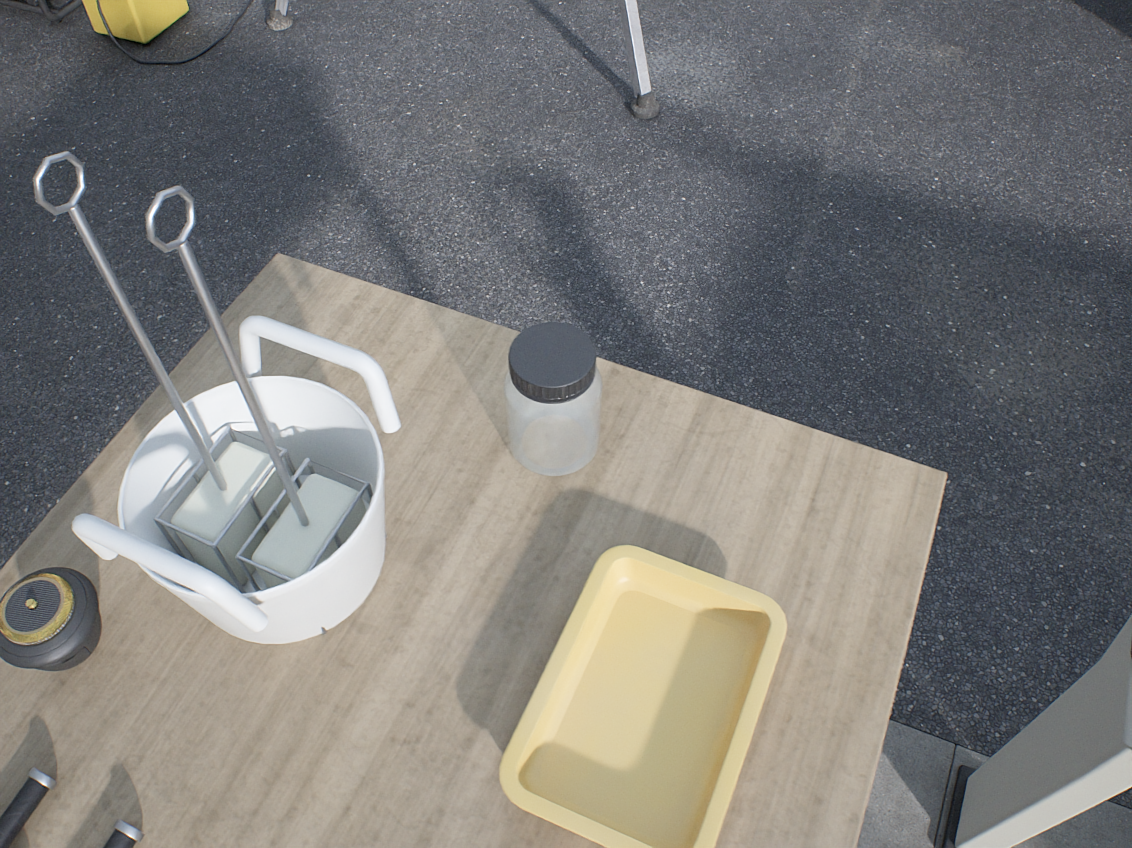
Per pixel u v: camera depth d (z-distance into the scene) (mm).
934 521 714
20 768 600
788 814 583
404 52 2704
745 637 654
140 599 678
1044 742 1144
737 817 582
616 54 2684
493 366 814
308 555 617
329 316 853
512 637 660
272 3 2898
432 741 614
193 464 680
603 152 2401
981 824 1263
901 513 719
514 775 571
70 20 2872
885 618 665
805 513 720
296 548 620
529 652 653
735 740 583
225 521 634
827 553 698
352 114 2517
